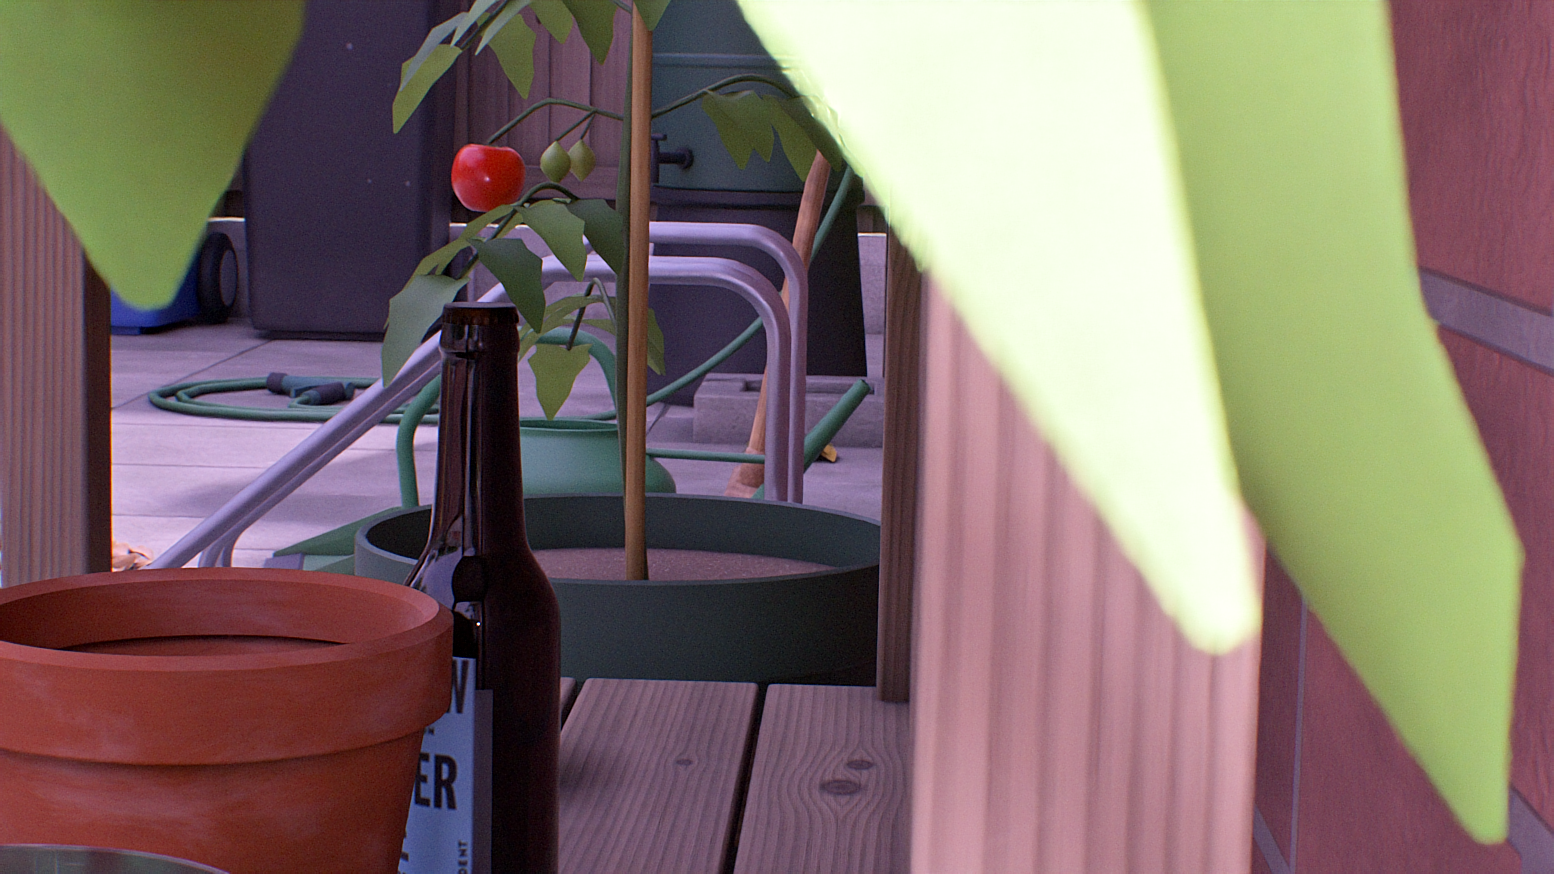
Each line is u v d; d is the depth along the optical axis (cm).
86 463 138.2
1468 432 13.1
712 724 132.2
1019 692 36.7
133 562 311.6
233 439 428.2
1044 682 36.6
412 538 174.7
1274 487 14.5
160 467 396.6
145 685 76.7
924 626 36.7
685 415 470.7
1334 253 12.7
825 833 113.7
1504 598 13.7
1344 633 15.0
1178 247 8.2
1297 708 65.9
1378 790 55.3
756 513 181.6
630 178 163.8
